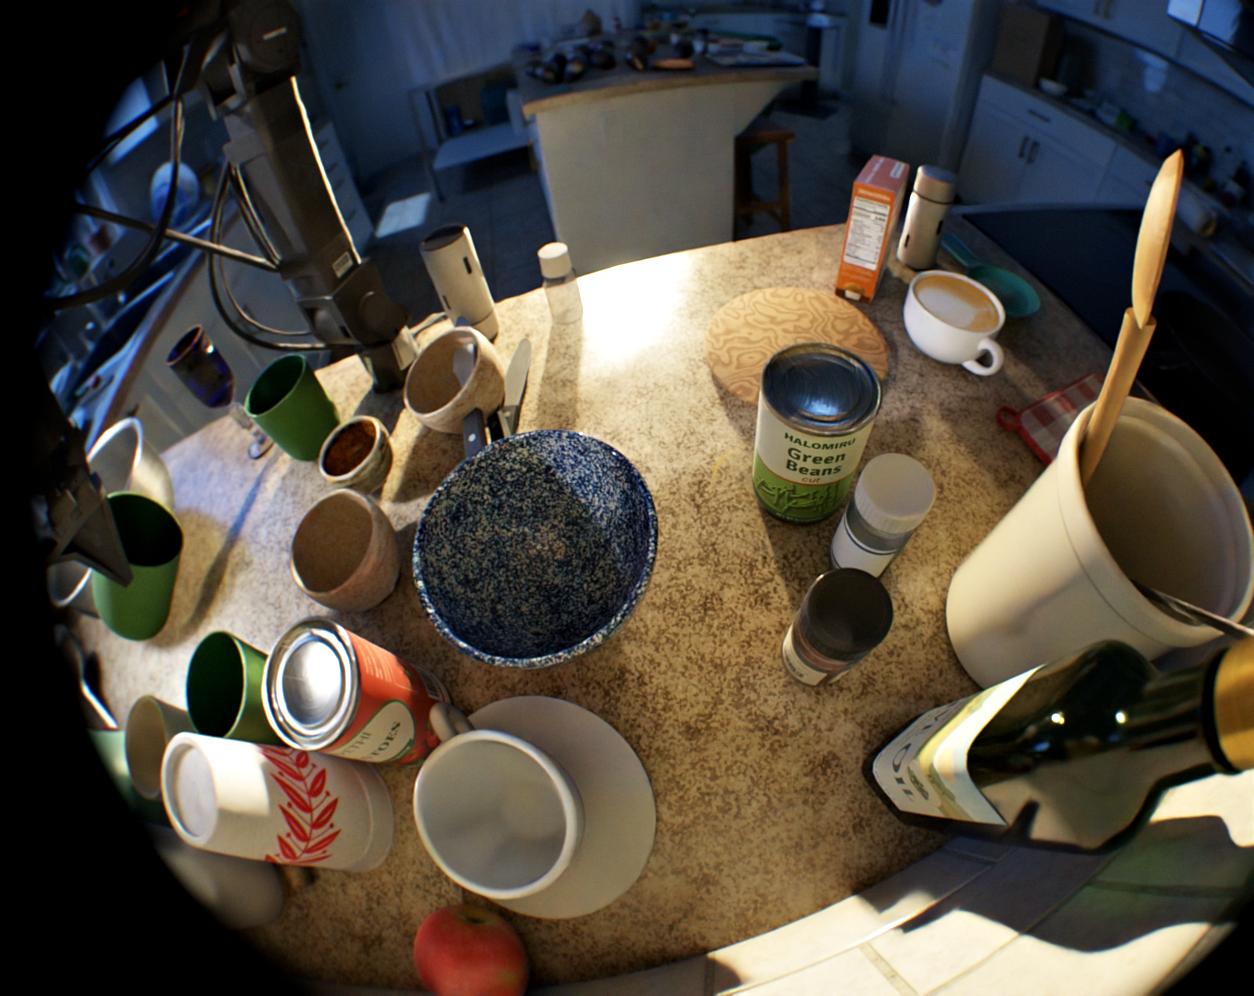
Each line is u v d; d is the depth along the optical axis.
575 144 1.283
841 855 0.229
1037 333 0.510
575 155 1.312
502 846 0.203
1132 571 0.262
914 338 0.458
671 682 0.297
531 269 2.140
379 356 0.408
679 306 0.516
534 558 0.333
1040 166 1.881
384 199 2.876
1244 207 1.219
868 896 0.198
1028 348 0.493
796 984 0.125
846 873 0.221
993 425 0.425
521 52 1.859
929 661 0.302
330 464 0.348
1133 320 0.156
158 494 0.286
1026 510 0.237
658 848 0.232
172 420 0.686
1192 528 0.210
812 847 0.233
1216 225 0.842
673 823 0.243
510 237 2.340
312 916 0.155
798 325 0.484
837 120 3.556
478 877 0.164
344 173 1.948
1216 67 0.929
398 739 0.209
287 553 0.333
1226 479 0.186
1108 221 0.746
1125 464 0.245
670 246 1.715
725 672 0.302
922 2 1.823
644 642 0.313
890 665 0.302
